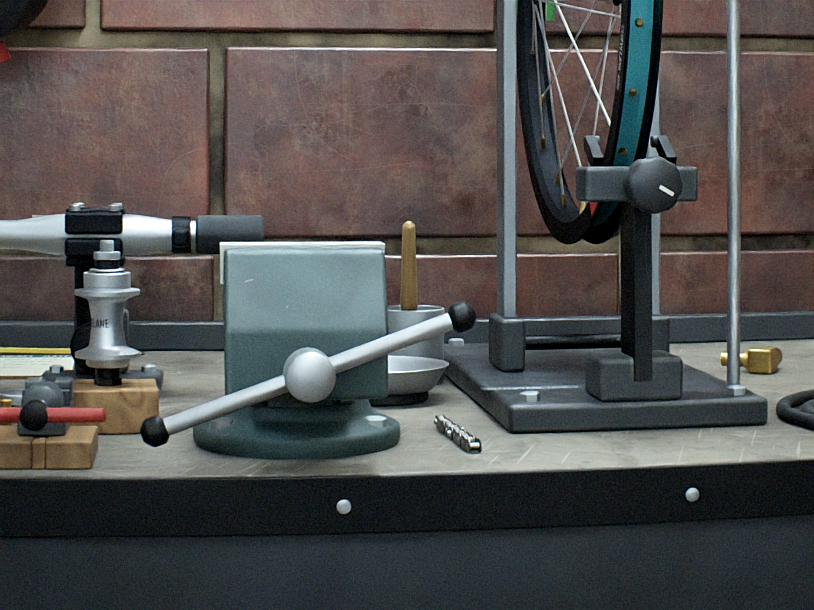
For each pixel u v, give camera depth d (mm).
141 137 1626
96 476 963
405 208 1661
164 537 970
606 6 1695
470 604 994
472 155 1671
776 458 1021
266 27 1646
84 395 1108
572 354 1417
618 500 1001
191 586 971
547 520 994
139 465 999
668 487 1005
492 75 1676
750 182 1709
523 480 993
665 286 1694
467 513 987
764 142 1713
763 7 1718
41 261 1608
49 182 1612
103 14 1624
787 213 1714
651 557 1011
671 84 1700
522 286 1674
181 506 964
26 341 1585
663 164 1106
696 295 1699
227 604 974
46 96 1614
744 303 1705
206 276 1631
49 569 960
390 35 1672
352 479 978
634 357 1135
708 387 1204
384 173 1659
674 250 1707
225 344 971
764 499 1014
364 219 1655
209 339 1610
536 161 1461
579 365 1341
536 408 1127
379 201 1657
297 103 1648
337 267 997
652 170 1103
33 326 1586
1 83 1608
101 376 1133
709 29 1710
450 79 1670
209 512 966
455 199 1668
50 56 1615
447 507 986
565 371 1304
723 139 1707
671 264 1696
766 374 1424
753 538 1020
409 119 1664
